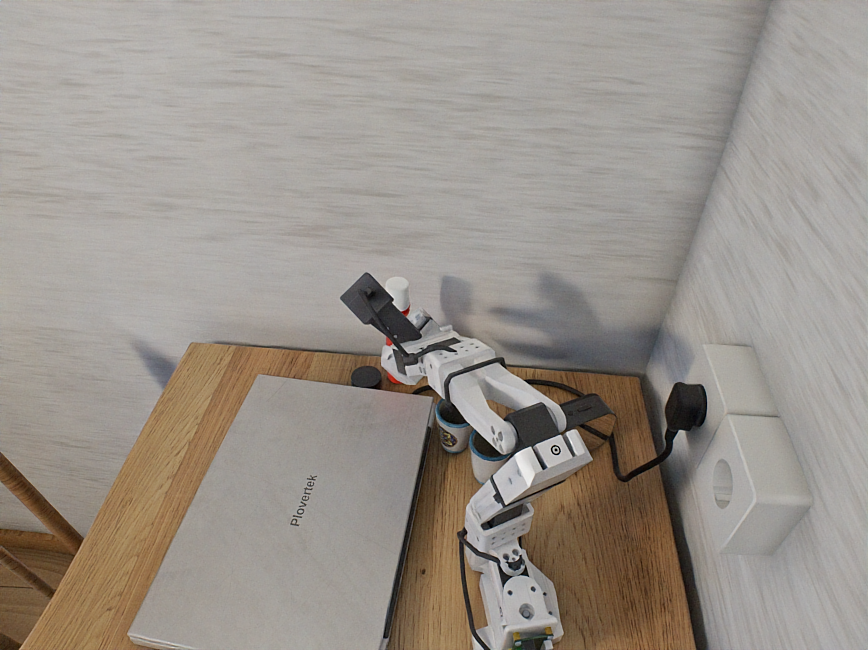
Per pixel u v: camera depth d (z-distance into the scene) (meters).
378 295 0.553
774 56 0.513
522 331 0.807
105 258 0.779
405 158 0.655
